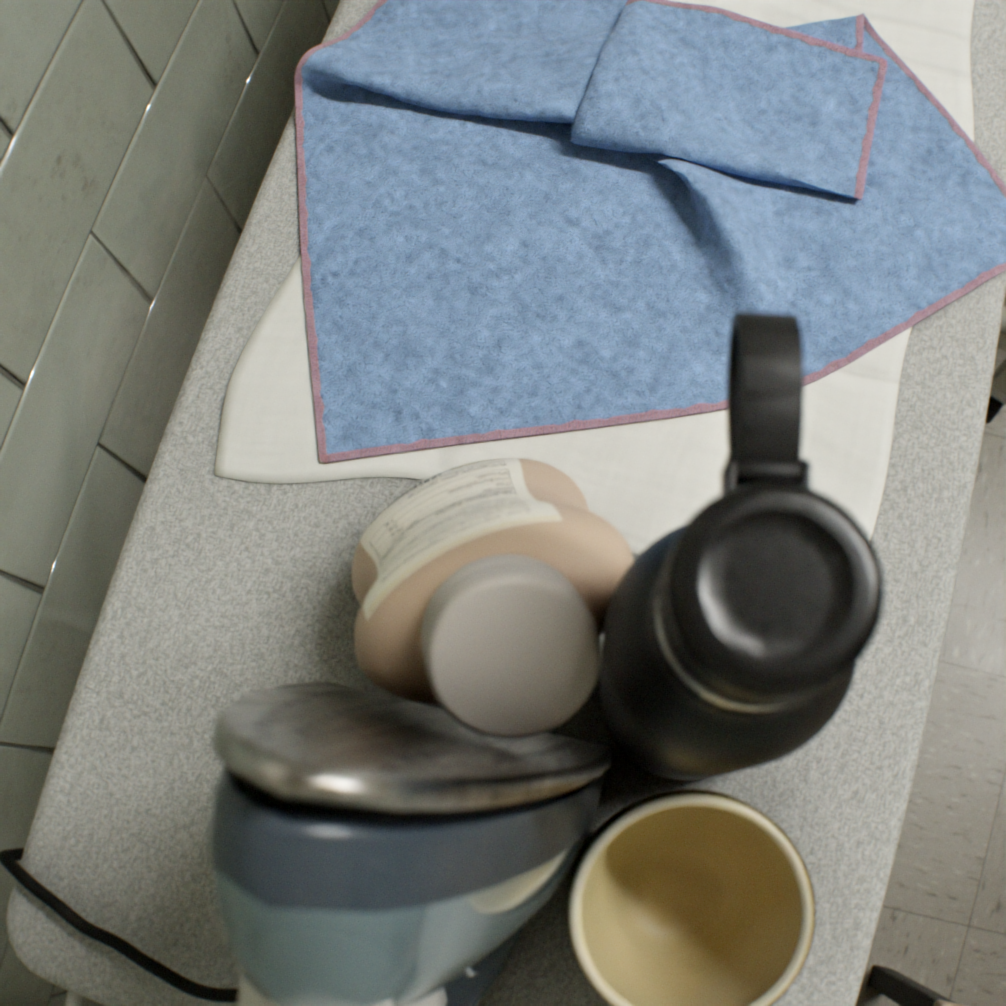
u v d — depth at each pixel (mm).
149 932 477
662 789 477
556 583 331
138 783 495
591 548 368
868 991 1243
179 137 705
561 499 431
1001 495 1380
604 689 377
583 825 384
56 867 487
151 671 508
